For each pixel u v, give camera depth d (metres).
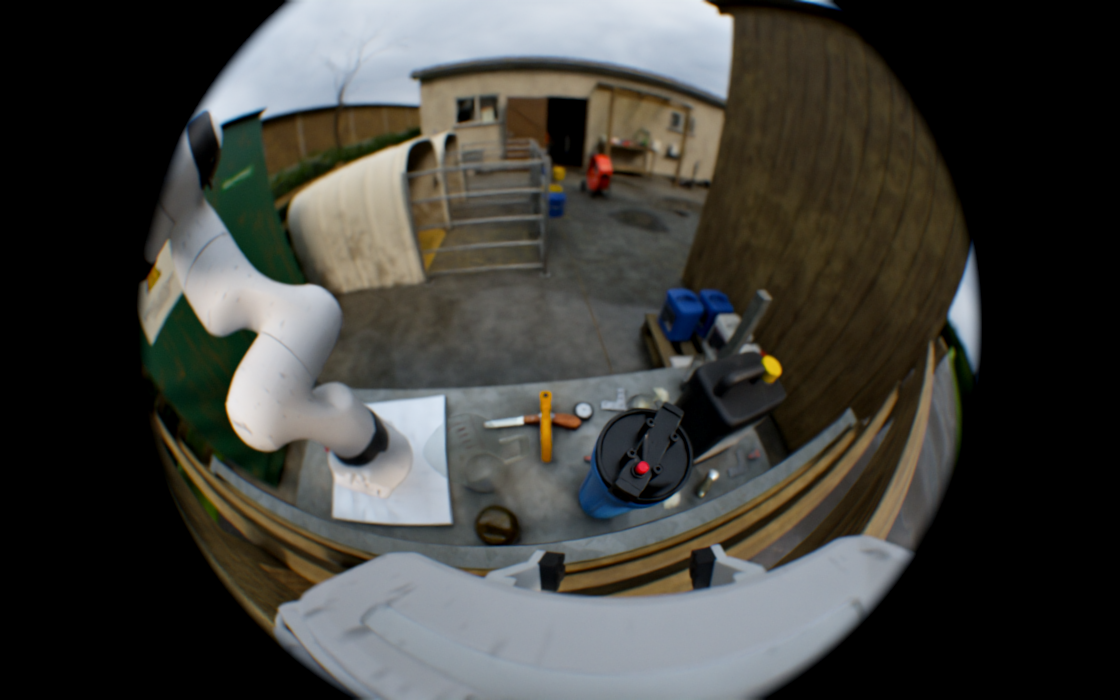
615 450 0.262
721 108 5.038
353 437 0.305
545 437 0.443
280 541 0.150
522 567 0.087
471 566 0.168
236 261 0.131
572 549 0.189
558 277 2.342
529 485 0.460
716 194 1.688
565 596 0.058
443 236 2.937
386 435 0.393
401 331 1.772
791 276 1.136
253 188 0.601
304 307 0.229
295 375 0.199
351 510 0.339
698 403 0.388
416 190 2.585
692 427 0.410
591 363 1.654
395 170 1.565
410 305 1.993
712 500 0.217
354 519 0.327
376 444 0.355
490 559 0.176
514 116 4.987
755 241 1.397
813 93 0.501
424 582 0.056
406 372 1.512
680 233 3.393
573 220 3.395
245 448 0.545
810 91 0.512
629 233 3.190
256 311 0.166
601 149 6.054
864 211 0.532
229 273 0.119
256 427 0.129
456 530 0.375
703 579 0.068
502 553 0.182
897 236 0.363
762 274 1.380
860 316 0.671
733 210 1.545
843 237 0.713
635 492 0.204
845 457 0.281
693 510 0.211
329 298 0.276
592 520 0.411
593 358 1.684
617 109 5.253
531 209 3.665
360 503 0.357
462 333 1.791
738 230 1.539
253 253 0.736
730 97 1.153
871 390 0.579
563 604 0.053
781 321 1.250
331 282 2.015
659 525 0.204
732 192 1.506
